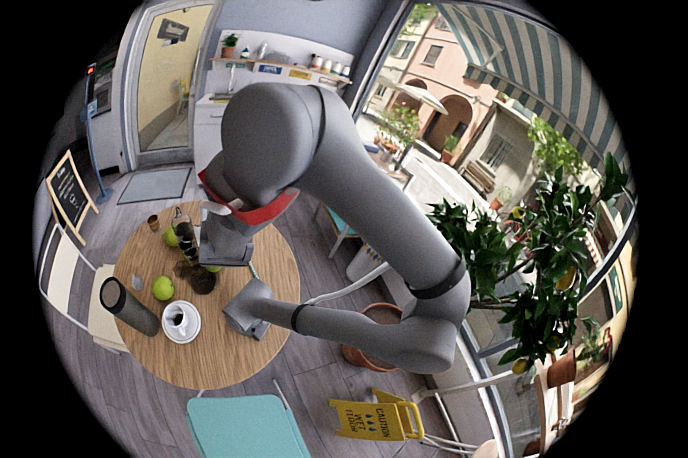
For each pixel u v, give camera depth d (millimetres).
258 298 332
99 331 249
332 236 1820
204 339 349
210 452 216
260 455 293
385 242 106
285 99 69
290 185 117
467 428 638
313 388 898
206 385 274
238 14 684
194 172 1725
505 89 1224
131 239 391
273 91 68
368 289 1551
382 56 1299
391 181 106
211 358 326
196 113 1025
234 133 84
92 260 607
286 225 1709
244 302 332
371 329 186
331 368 1024
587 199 191
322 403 842
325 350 1099
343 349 1088
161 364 245
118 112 703
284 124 74
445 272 104
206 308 403
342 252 1729
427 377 1105
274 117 73
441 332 141
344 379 993
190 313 366
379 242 108
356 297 1461
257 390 779
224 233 177
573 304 187
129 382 360
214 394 653
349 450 624
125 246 365
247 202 129
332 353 1098
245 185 109
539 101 862
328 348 1115
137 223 1062
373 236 108
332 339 216
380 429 539
